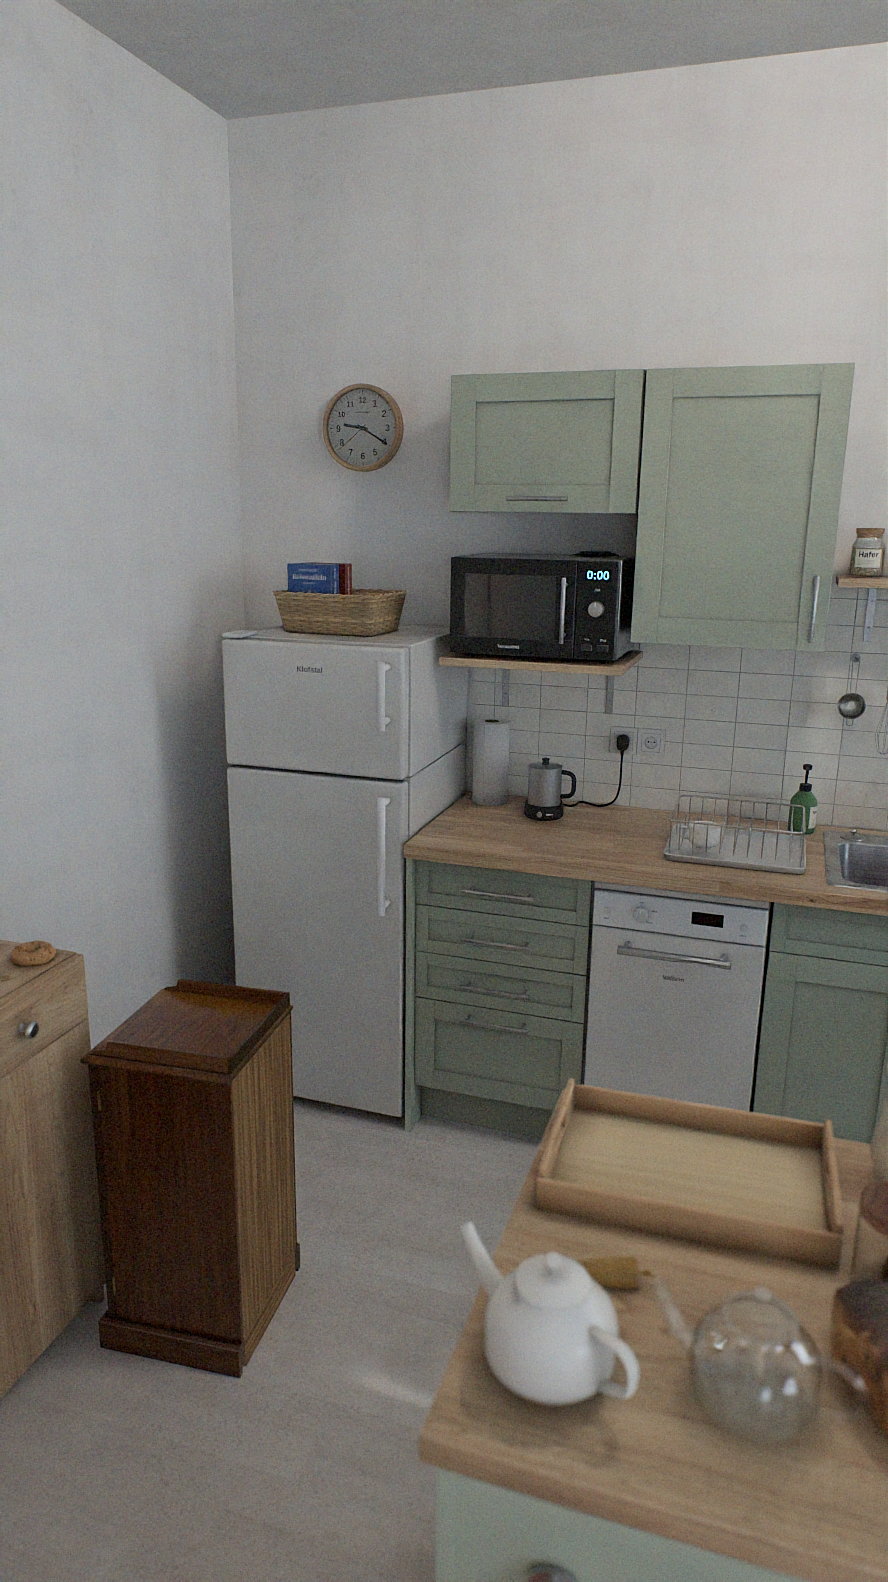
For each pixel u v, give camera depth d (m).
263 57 2.757
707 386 2.640
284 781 2.987
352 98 3.023
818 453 2.595
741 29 2.567
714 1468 1.017
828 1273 1.281
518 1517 1.042
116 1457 2.050
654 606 2.811
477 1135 3.128
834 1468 1.018
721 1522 0.962
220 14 2.521
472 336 3.121
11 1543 1.877
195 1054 2.086
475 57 2.742
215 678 3.443
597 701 3.257
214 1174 2.142
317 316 3.256
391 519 3.337
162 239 2.947
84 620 2.777
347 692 2.857
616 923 2.770
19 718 2.575
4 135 2.352
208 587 3.350
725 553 2.729
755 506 2.678
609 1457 1.027
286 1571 1.833
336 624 3.022
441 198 3.055
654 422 2.700
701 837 2.754
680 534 2.753
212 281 3.207
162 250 2.951
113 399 2.806
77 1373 2.248
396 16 2.521
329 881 3.019
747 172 2.791
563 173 2.935
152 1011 2.332
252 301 3.311
